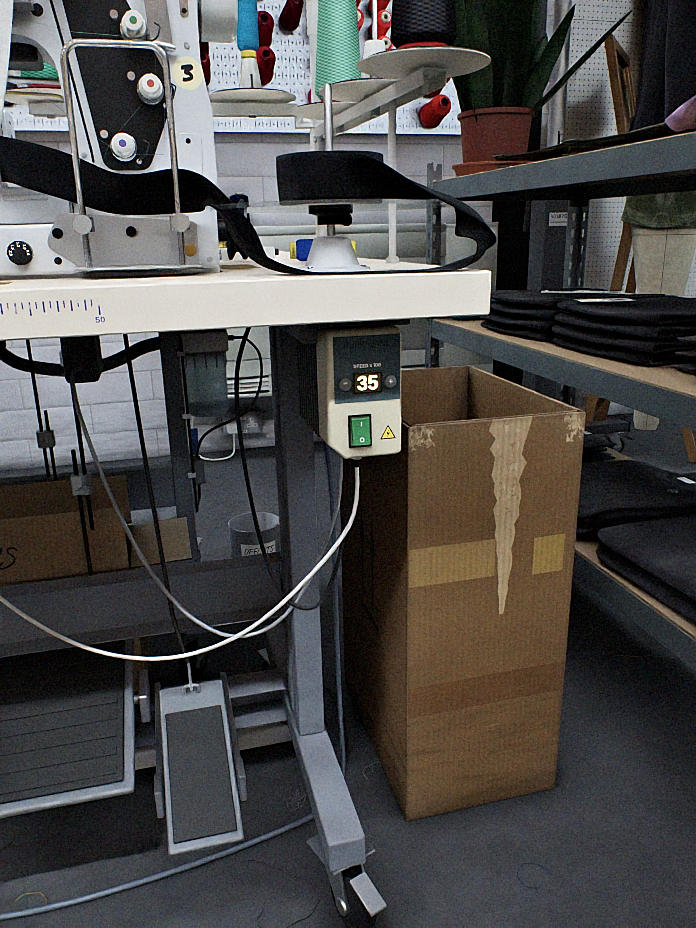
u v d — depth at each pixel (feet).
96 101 2.247
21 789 2.735
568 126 9.005
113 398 8.643
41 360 8.316
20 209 2.197
